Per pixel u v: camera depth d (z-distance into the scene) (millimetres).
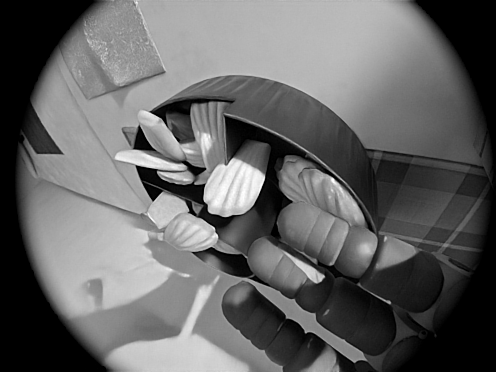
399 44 128
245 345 376
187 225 167
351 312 57
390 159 184
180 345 387
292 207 65
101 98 284
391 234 246
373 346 53
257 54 171
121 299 475
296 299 66
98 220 701
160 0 164
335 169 130
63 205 802
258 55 171
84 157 482
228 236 189
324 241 58
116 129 322
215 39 174
